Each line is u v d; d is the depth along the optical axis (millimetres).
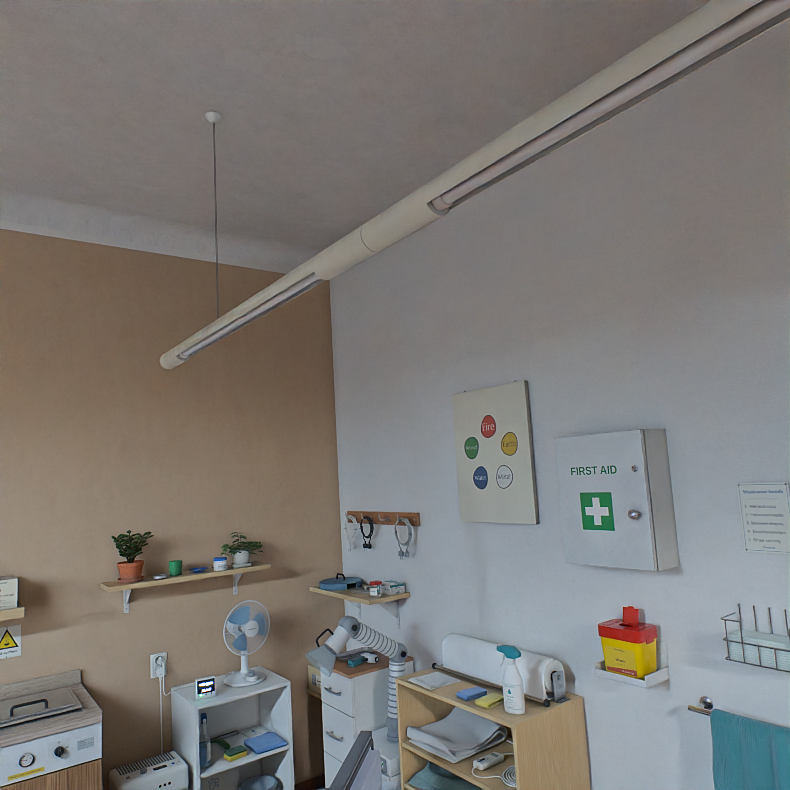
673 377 2090
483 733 2553
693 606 2014
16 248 2938
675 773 2047
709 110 2010
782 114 1832
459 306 2968
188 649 3167
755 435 1873
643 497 2004
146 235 3306
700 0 1912
